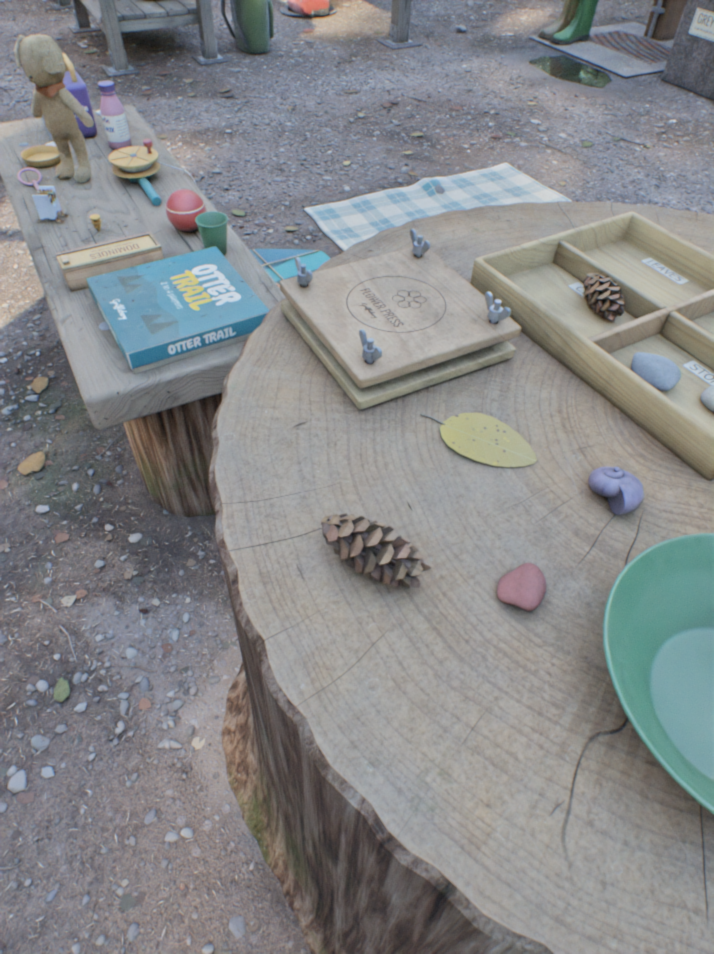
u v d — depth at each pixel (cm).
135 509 145.0
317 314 62.7
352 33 414.6
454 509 51.6
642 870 34.7
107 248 125.8
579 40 408.9
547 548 49.2
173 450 127.5
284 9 447.1
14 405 166.7
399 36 395.9
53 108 143.6
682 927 33.0
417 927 44.1
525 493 52.9
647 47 403.7
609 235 79.5
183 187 155.2
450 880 34.3
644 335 66.2
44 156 164.7
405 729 39.6
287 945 91.5
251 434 56.9
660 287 74.0
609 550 49.2
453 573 47.4
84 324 116.2
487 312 63.6
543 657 43.1
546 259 76.3
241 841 100.2
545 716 40.3
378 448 56.1
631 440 57.5
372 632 44.0
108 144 169.8
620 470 51.1
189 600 129.4
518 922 33.1
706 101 340.9
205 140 289.8
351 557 46.6
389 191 256.5
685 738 39.3
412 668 42.3
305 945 91.5
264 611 45.0
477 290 66.4
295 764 48.0
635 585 42.0
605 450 56.5
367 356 56.8
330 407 59.6
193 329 108.1
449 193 256.4
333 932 77.7
